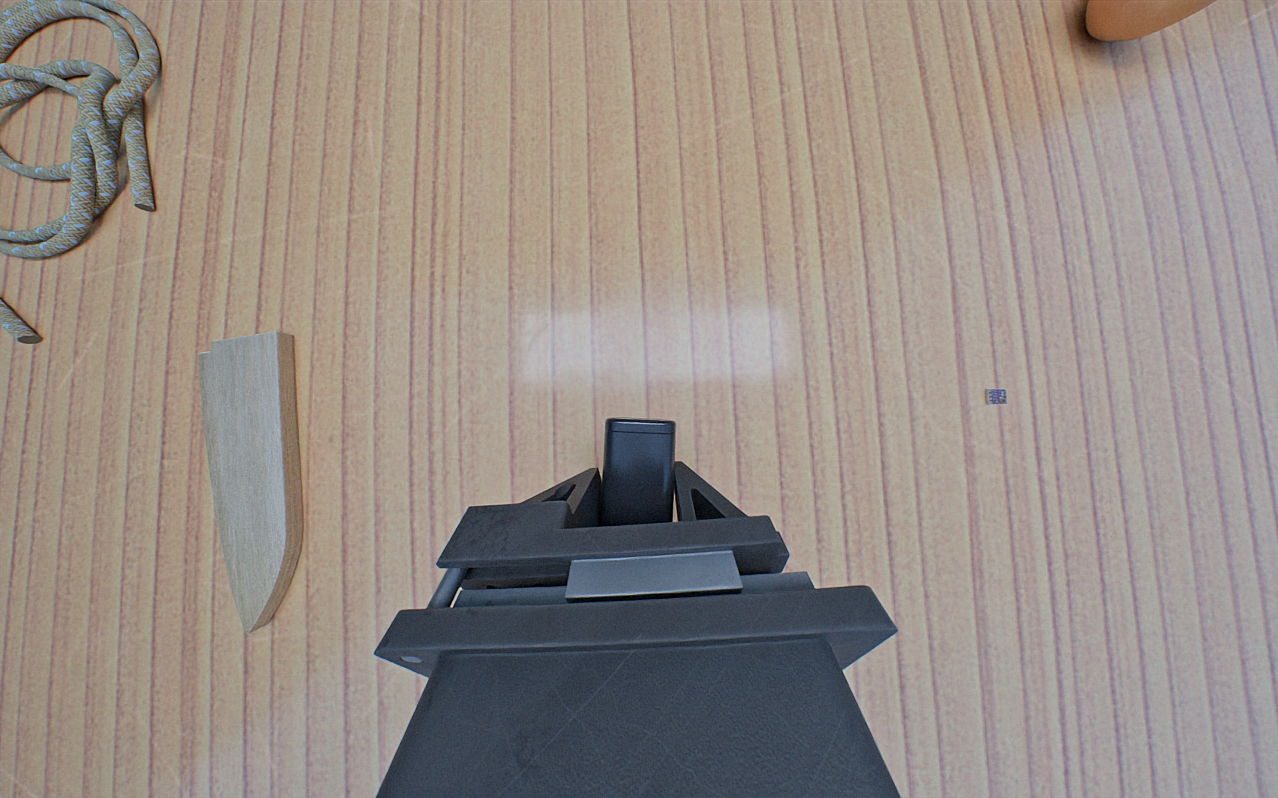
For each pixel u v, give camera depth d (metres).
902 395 0.168
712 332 0.171
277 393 0.162
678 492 0.106
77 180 0.167
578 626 0.051
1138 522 0.161
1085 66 0.180
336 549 0.165
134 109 0.180
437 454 0.168
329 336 0.173
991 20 0.182
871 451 0.166
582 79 0.182
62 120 0.185
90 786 0.158
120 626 0.164
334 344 0.173
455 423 0.169
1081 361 0.168
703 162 0.178
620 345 0.171
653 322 0.172
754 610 0.050
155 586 0.165
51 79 0.178
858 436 0.166
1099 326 0.169
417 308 0.174
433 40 0.186
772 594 0.052
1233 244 0.171
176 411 0.172
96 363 0.174
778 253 0.174
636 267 0.174
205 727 0.160
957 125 0.178
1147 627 0.158
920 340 0.169
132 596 0.165
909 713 0.156
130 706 0.161
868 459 0.165
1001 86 0.179
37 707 0.161
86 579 0.166
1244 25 0.181
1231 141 0.176
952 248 0.173
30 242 0.180
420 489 0.167
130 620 0.164
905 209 0.175
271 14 0.188
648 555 0.063
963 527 0.162
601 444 0.168
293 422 0.167
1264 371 0.166
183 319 0.175
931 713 0.156
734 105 0.180
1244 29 0.181
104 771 0.159
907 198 0.175
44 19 0.187
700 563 0.061
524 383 0.170
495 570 0.071
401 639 0.052
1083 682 0.156
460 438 0.169
